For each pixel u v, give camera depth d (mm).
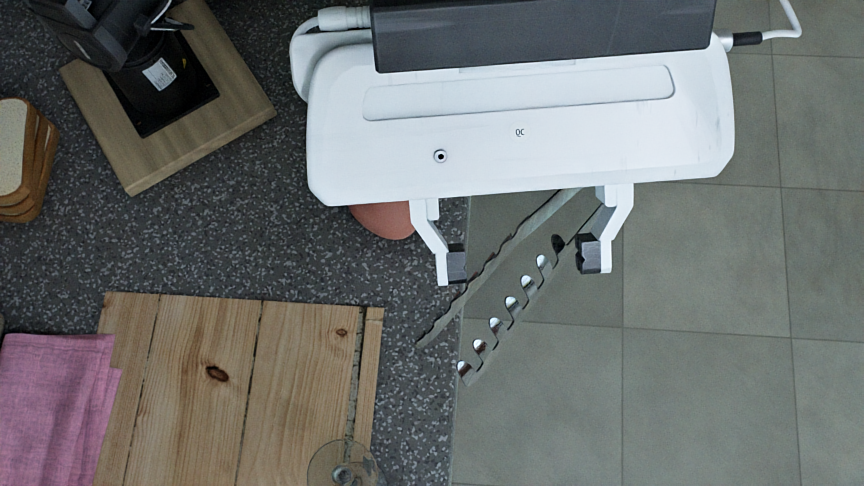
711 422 1569
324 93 399
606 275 1677
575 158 409
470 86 403
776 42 1838
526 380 1614
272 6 845
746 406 1575
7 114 772
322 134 403
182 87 767
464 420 1594
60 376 715
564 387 1606
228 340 725
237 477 685
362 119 402
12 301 751
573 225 1717
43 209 781
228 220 767
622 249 1694
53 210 780
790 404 1572
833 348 1603
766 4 1873
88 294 749
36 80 829
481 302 1672
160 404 709
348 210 764
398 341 719
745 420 1566
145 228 768
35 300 750
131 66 710
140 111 785
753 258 1673
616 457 1556
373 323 723
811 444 1545
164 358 723
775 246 1679
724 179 1734
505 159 409
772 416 1566
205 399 708
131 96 757
